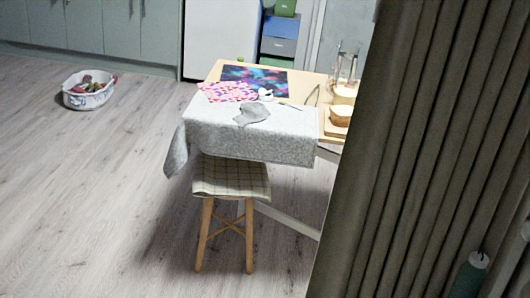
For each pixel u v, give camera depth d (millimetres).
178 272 2150
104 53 3922
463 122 1198
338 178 1356
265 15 3962
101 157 2879
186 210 2541
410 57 1138
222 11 3635
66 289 1991
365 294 1515
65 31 3849
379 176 1305
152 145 3072
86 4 3726
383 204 1354
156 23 3748
